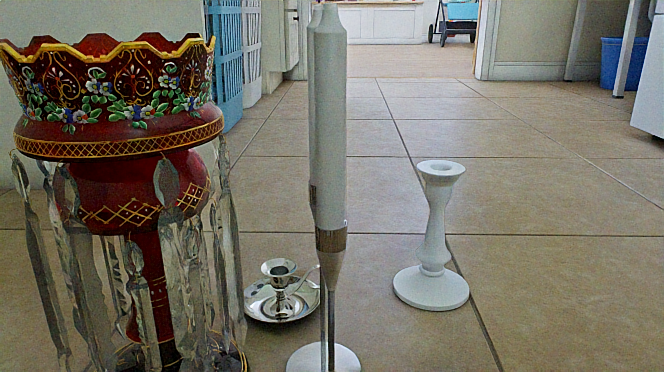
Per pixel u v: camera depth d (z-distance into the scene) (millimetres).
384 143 1367
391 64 3349
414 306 612
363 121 1637
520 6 2441
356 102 1975
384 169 1144
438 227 607
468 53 4181
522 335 559
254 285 637
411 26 5202
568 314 597
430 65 3283
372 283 667
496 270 699
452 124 1591
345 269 704
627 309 606
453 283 644
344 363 509
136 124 312
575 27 2411
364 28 5218
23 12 891
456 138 1417
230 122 1519
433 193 587
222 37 1375
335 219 332
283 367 511
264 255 745
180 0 875
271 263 603
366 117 1698
